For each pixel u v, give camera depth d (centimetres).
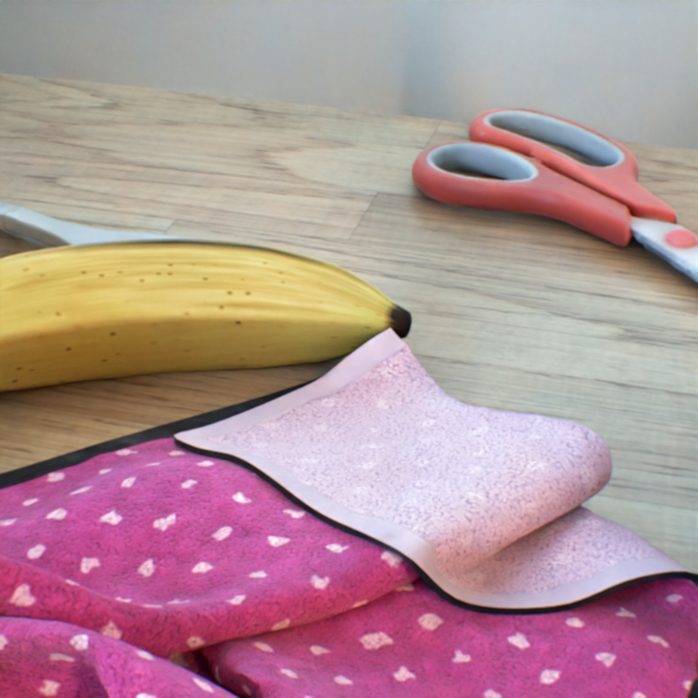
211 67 130.8
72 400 48.5
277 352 49.3
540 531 42.0
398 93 127.8
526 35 122.8
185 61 131.2
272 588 38.0
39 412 47.9
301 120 66.7
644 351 51.2
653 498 44.5
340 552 39.6
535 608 39.3
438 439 44.8
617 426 47.6
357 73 127.8
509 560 41.4
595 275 55.5
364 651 38.2
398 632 38.8
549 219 59.1
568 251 57.0
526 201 58.6
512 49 123.6
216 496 41.7
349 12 125.6
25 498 43.7
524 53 123.5
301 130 65.8
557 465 41.7
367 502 41.6
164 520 40.9
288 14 127.0
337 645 38.3
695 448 46.6
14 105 68.0
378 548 39.6
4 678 35.0
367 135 65.5
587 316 53.1
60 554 40.2
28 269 47.5
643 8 119.4
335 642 38.4
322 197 60.5
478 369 50.2
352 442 45.6
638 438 47.0
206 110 67.6
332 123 66.5
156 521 40.9
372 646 38.3
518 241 57.6
